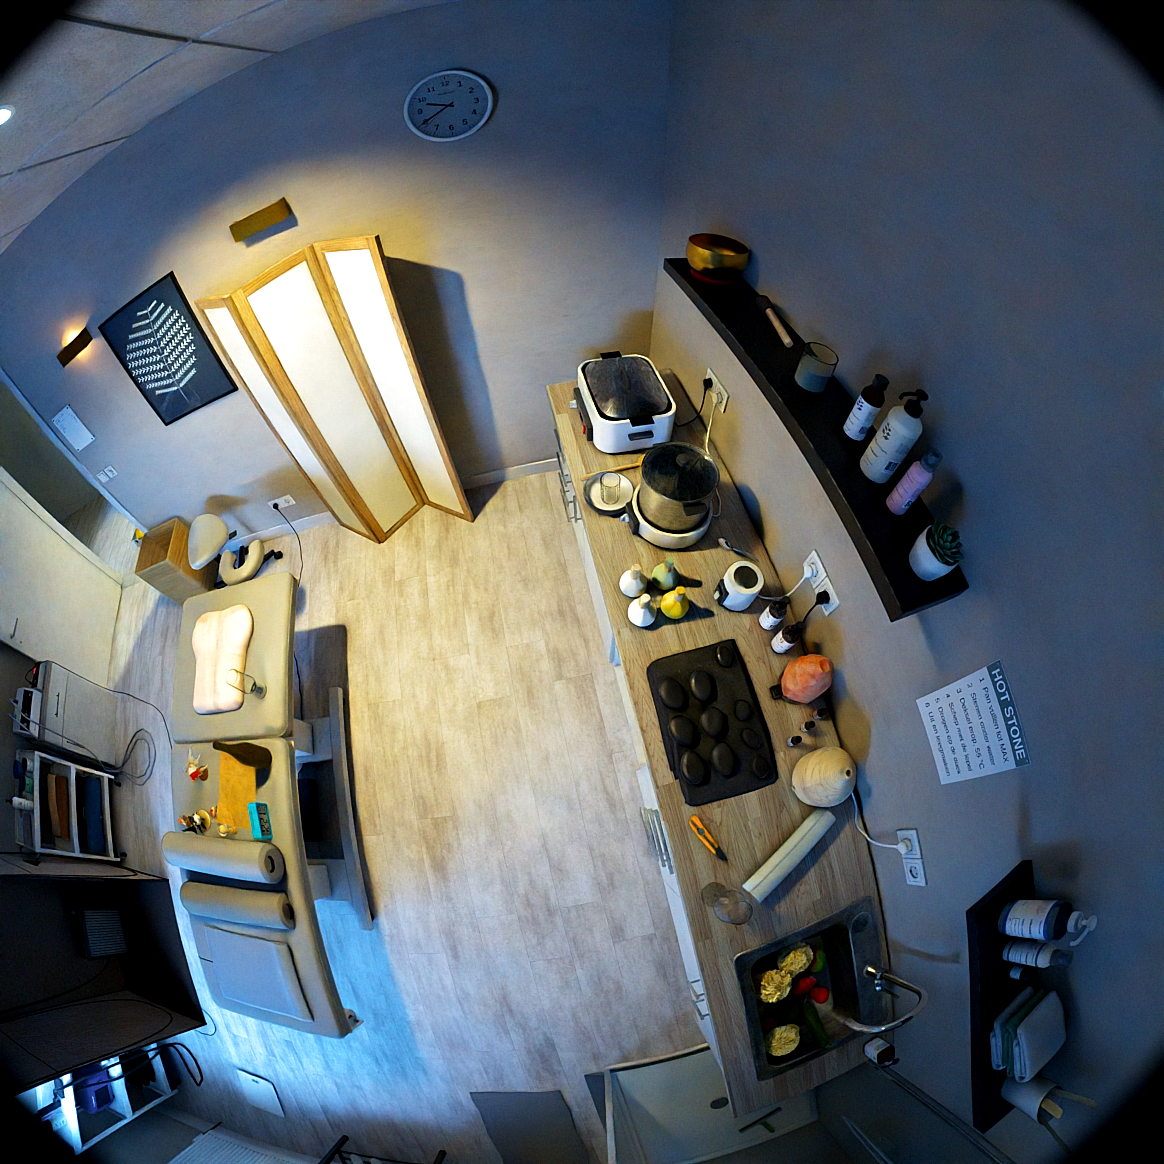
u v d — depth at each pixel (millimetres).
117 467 1614
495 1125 967
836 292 761
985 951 335
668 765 1125
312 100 680
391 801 1876
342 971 1422
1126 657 269
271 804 1246
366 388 1830
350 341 1605
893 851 859
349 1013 1003
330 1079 1014
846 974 808
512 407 2254
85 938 822
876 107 357
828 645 1155
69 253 576
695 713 1175
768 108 611
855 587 992
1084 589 356
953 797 661
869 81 321
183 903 937
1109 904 185
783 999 873
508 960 1520
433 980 1449
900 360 660
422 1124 924
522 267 1576
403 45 607
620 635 1302
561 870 1733
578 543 2295
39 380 885
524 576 2420
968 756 625
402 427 2044
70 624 1781
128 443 1540
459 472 2587
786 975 837
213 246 1005
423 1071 1148
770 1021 807
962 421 557
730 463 1564
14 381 766
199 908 945
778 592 1349
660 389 1537
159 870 1516
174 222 813
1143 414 194
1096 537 323
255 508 2336
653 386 1537
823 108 471
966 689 640
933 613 729
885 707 917
